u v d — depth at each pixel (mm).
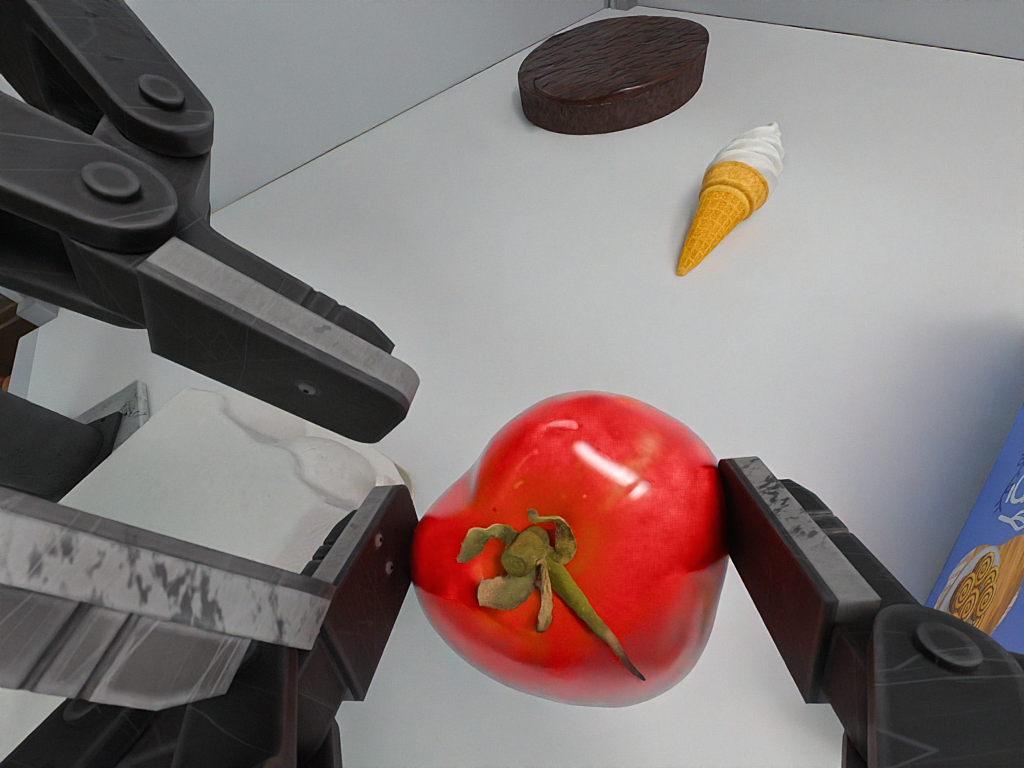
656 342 311
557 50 556
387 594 82
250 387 65
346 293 425
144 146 55
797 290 311
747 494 72
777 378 275
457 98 649
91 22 53
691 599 76
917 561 205
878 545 212
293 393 64
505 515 78
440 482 284
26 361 488
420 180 525
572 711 200
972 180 336
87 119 66
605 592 72
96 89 52
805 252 330
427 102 665
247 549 169
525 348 334
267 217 557
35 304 505
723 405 272
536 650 75
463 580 79
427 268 420
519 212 441
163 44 470
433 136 590
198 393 229
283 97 564
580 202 429
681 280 341
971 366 253
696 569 76
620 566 72
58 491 334
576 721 198
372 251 458
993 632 131
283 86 556
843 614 51
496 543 80
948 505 215
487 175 498
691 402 278
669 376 293
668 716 192
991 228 306
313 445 207
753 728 184
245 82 532
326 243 488
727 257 344
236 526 176
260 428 228
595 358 315
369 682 72
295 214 545
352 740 212
